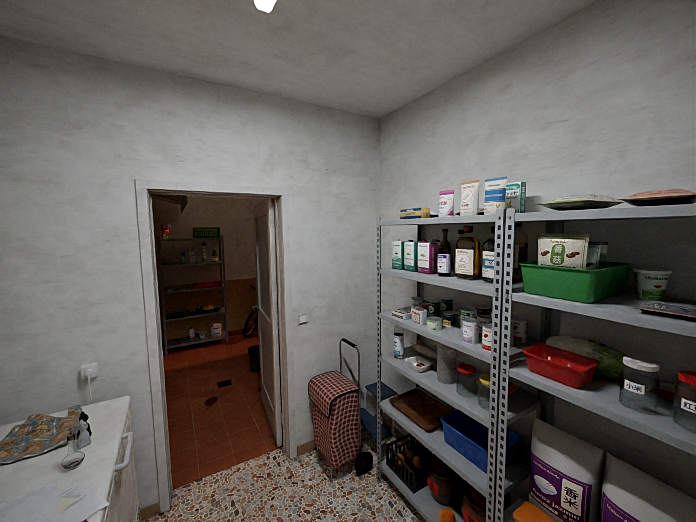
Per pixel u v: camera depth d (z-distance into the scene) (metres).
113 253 1.692
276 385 2.410
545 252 1.140
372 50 1.571
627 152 1.191
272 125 2.091
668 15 1.074
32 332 1.546
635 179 1.175
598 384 1.108
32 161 1.501
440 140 1.996
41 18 1.305
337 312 2.469
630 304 1.009
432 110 2.041
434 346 2.150
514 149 1.576
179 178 1.829
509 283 1.213
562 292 1.082
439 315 1.820
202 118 1.869
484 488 1.385
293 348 2.293
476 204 1.483
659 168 1.116
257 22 1.348
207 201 4.753
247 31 1.408
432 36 1.462
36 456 1.235
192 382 3.531
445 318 1.729
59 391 1.617
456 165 1.897
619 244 1.229
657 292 1.039
